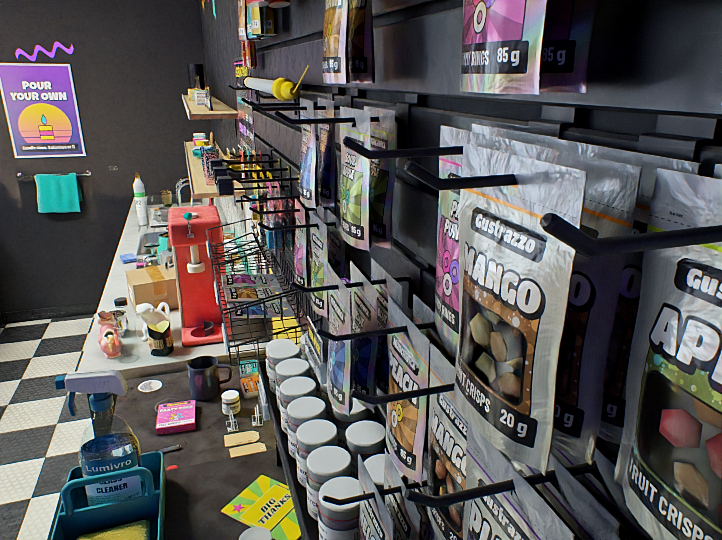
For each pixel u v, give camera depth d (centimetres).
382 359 57.1
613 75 28.9
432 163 50.6
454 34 44.4
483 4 29.0
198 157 318.7
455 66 44.8
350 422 73.3
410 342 45.3
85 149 421.7
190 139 440.6
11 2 382.7
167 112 430.0
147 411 166.6
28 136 407.5
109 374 89.6
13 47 390.4
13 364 381.3
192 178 263.4
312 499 63.9
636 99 27.6
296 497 67.0
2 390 350.6
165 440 153.5
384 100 65.5
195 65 374.8
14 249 428.7
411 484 50.6
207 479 104.5
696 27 24.2
